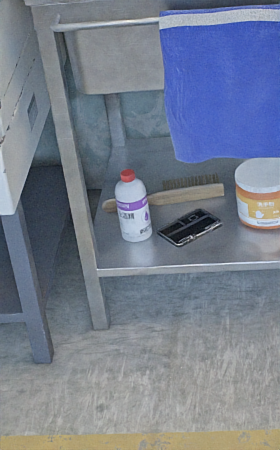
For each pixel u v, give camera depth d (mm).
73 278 3135
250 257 2813
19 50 2683
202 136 2537
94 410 2719
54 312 3029
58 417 2715
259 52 2426
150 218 2996
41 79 2868
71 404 2745
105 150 3394
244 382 2730
